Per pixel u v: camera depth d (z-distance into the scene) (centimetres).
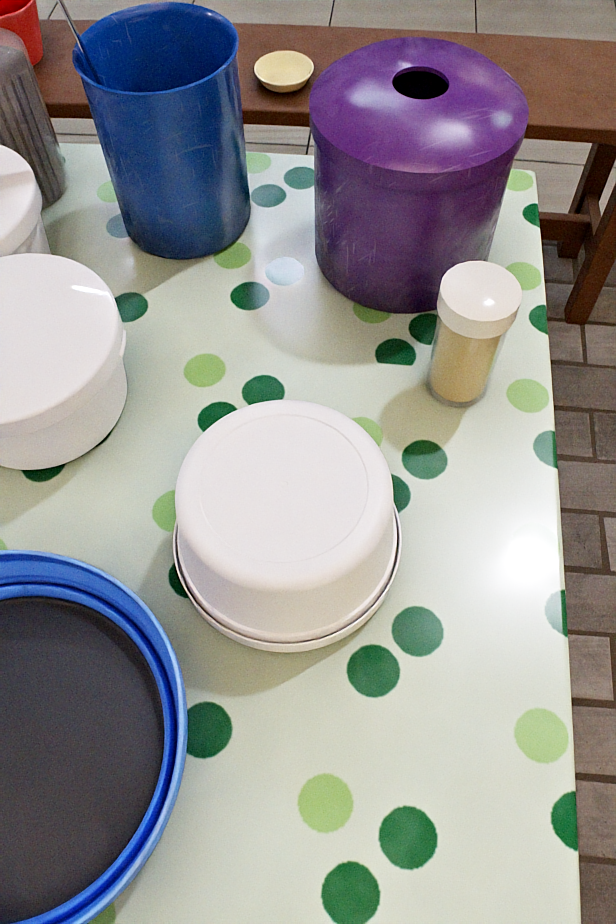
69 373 37.9
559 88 110.3
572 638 112.0
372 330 47.8
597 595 115.5
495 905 31.4
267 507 33.7
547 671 36.6
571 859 32.3
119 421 44.6
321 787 34.0
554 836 32.8
